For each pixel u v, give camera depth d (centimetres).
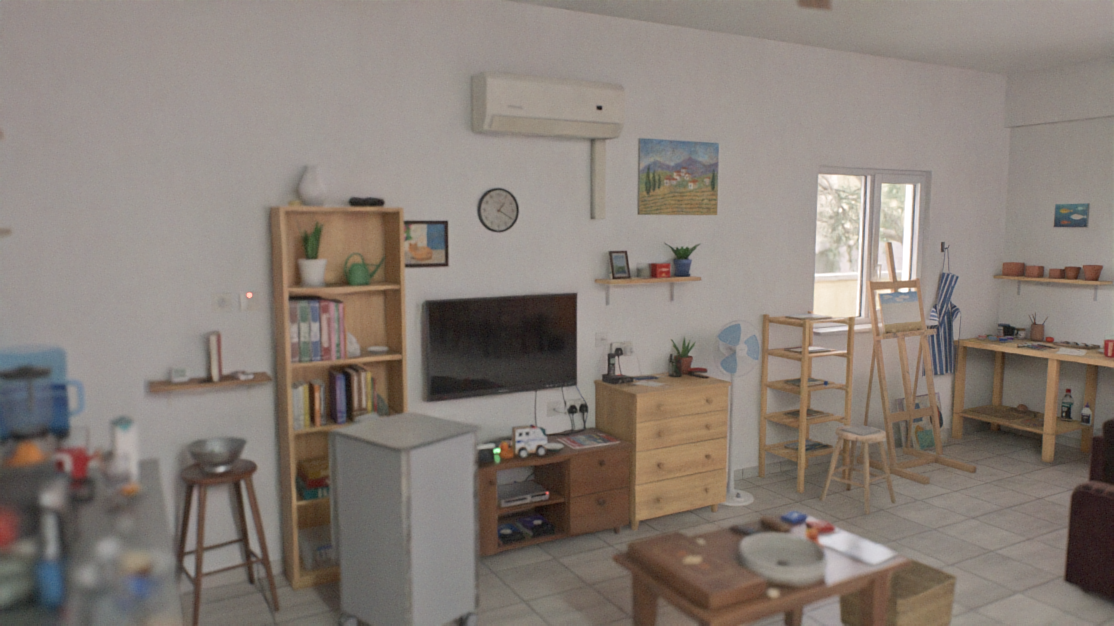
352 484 321.4
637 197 470.2
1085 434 593.3
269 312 375.7
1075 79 583.1
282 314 356.6
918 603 321.0
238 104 360.3
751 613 257.3
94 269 339.3
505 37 419.8
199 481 332.2
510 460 401.2
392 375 397.4
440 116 406.8
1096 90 571.0
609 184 459.9
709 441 458.3
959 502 488.1
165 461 360.2
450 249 416.6
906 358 560.4
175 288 355.2
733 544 308.6
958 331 630.6
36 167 325.8
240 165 363.2
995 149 630.6
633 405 433.0
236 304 368.2
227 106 358.1
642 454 435.8
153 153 345.7
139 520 219.4
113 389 347.2
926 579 347.8
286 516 377.5
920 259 603.2
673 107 476.4
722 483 466.3
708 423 456.6
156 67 343.1
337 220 384.8
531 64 428.6
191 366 361.5
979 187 625.5
